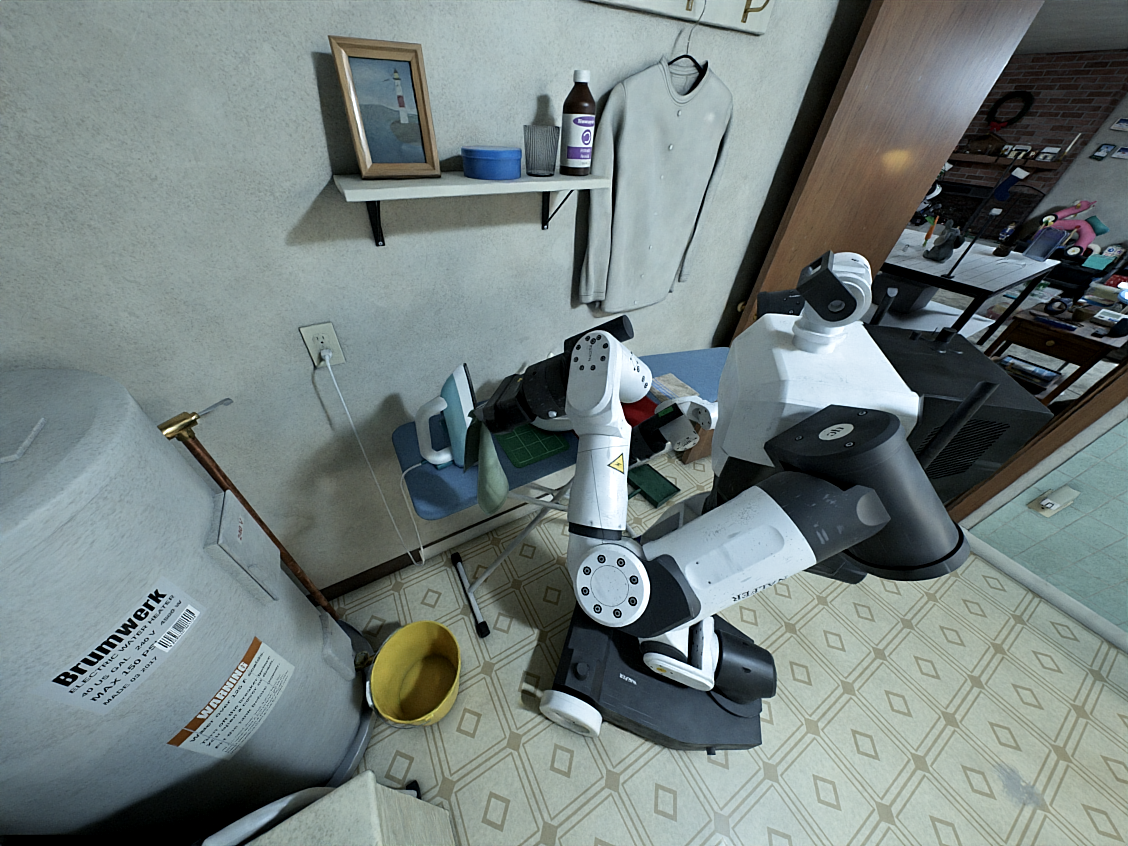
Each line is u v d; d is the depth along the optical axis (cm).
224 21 55.6
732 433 52.3
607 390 41.5
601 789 109.4
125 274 66.3
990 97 492.0
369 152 66.8
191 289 72.1
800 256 143.4
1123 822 106.6
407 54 62.9
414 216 83.7
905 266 268.9
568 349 51.7
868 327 54.6
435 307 98.8
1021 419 39.2
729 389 57.7
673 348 163.6
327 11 60.0
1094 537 142.0
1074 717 126.1
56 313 64.9
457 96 74.8
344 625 141.1
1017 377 261.5
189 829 77.5
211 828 82.1
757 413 47.9
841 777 112.9
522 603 150.5
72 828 57.9
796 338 50.6
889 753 117.6
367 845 41.4
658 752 116.3
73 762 49.4
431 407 82.2
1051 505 146.7
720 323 170.3
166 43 54.2
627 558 36.4
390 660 119.5
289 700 83.5
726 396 59.1
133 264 66.1
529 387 51.1
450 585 155.2
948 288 251.5
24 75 50.1
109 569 46.6
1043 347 242.8
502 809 105.5
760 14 93.4
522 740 117.5
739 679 105.1
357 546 138.4
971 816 107.0
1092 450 136.8
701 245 134.4
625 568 36.3
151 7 51.9
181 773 64.4
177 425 68.2
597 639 124.1
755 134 117.0
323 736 99.0
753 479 54.4
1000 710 127.2
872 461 32.1
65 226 59.6
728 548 35.6
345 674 108.4
